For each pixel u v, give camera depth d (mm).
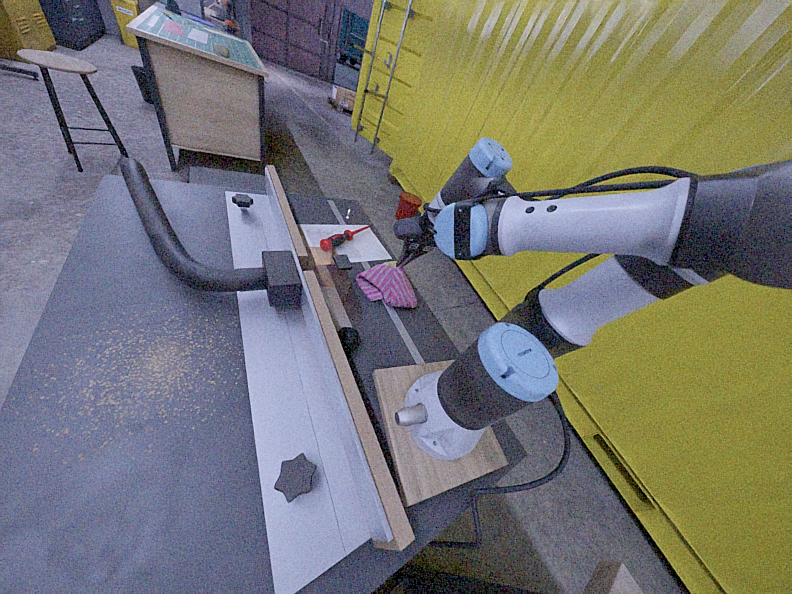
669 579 1184
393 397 392
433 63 2724
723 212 142
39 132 1834
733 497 988
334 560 254
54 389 275
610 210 186
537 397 239
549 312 308
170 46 1608
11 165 1537
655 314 1199
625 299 257
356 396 300
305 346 410
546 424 1582
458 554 984
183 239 486
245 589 227
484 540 1045
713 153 1018
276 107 4347
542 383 239
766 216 131
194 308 397
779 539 889
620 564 352
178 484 258
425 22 2818
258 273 396
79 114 2172
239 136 2127
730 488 984
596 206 193
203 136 2021
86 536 216
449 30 2507
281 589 229
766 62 901
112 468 250
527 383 233
